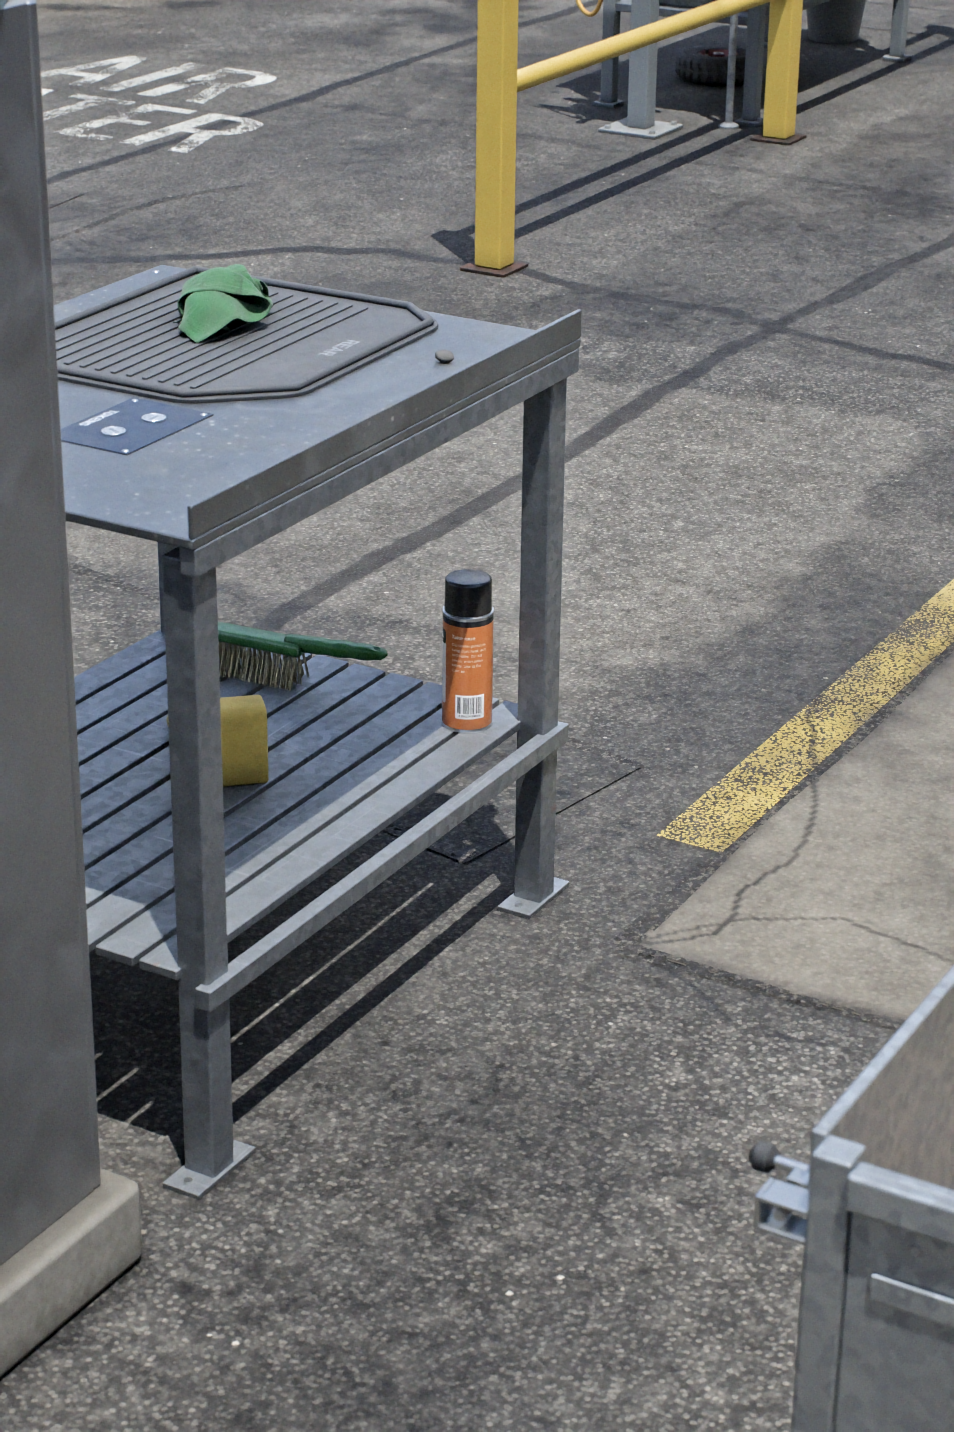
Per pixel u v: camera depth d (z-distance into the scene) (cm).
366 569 469.7
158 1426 264.6
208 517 270.4
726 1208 298.6
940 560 476.5
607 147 762.0
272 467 278.6
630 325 604.8
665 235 675.8
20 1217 272.1
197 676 276.9
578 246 665.4
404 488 507.1
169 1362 273.4
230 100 812.2
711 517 494.9
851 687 426.5
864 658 436.9
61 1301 276.4
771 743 407.4
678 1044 329.4
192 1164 302.5
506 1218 296.4
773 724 413.6
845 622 450.5
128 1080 320.8
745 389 563.7
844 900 362.6
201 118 788.0
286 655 358.4
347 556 475.2
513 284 634.0
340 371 317.5
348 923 355.8
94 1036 329.6
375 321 336.2
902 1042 203.7
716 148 762.2
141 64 858.6
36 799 259.1
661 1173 304.5
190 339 327.8
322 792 331.7
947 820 384.4
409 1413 266.7
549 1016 335.0
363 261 650.8
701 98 822.1
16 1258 272.1
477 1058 326.0
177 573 273.2
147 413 303.9
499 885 365.7
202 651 276.6
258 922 355.8
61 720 259.8
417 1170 304.5
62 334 329.6
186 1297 283.1
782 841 378.0
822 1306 193.7
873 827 382.2
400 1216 296.5
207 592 275.0
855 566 473.5
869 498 504.9
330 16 936.4
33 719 255.9
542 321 606.9
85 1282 279.5
